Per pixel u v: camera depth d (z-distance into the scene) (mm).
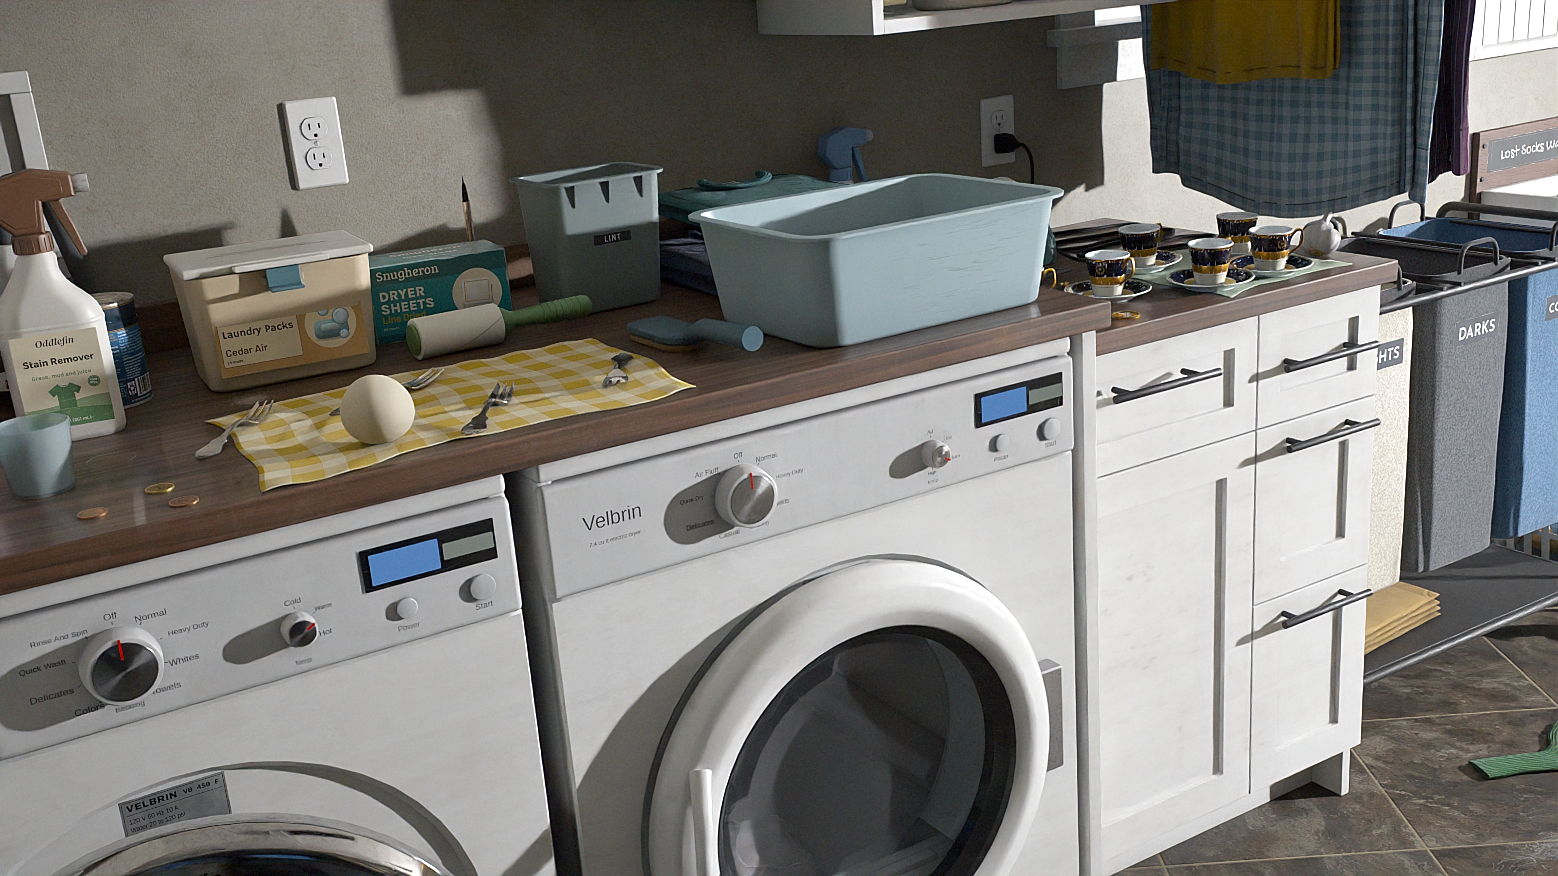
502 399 1570
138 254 1958
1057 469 1852
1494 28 3233
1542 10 3301
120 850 1280
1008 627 1801
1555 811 2499
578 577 1534
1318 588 2398
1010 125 2633
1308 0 2219
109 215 1931
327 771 1455
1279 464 2285
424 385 1643
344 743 1449
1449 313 2678
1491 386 2781
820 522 1680
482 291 1895
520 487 1532
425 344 1749
